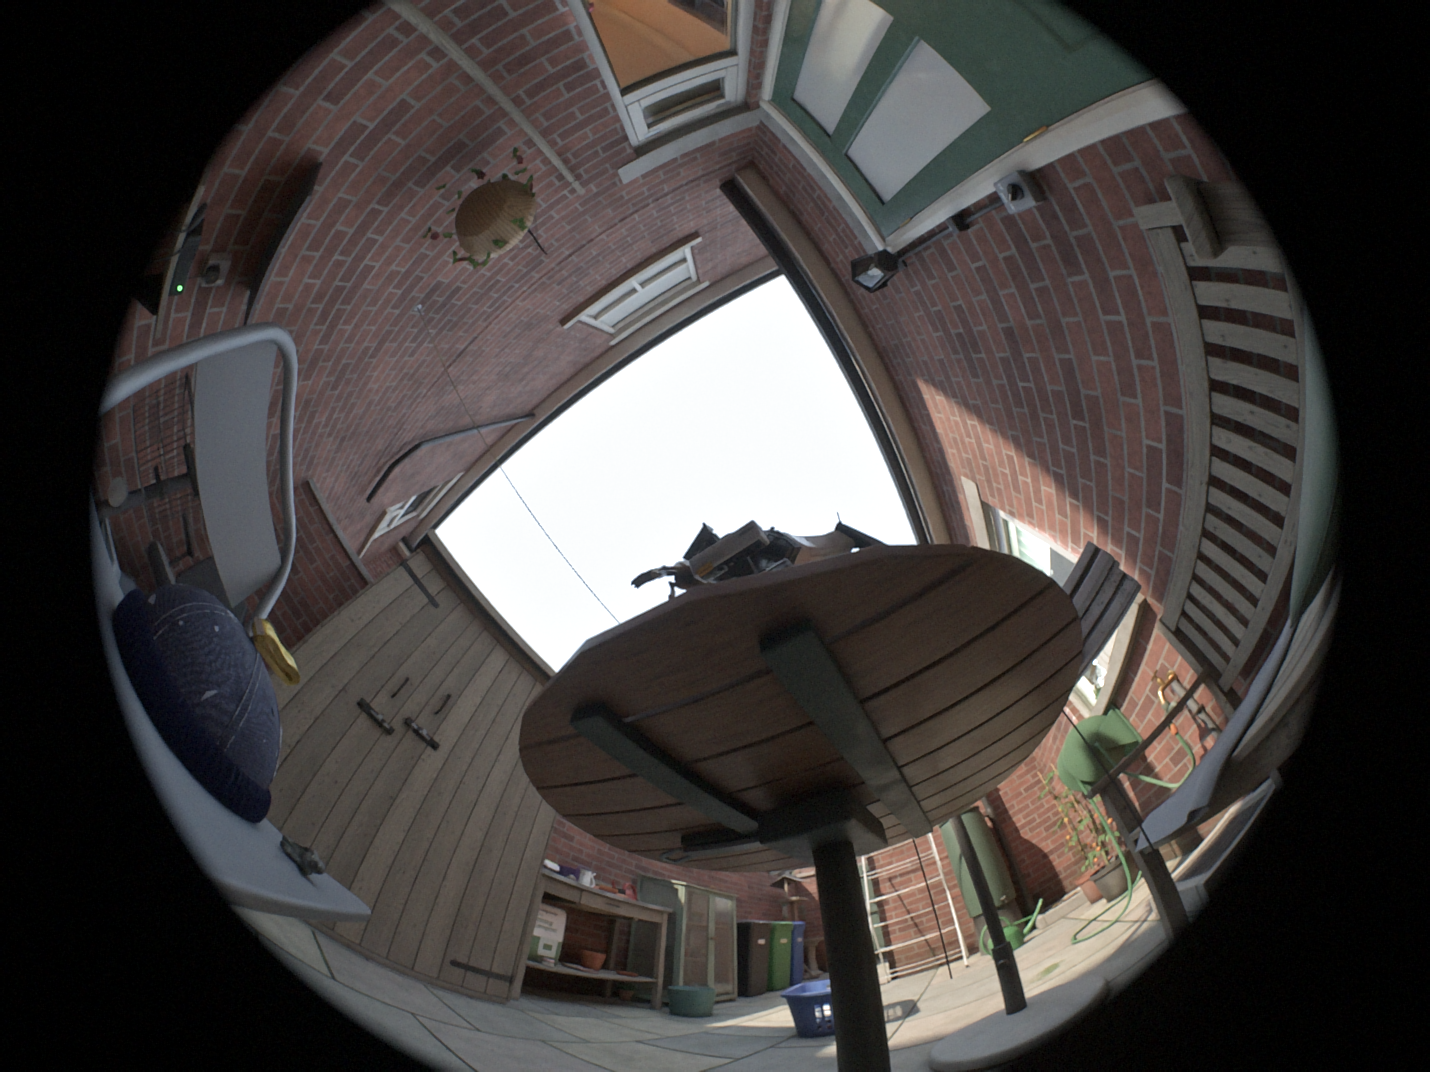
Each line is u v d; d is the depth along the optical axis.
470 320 1.555
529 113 0.510
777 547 0.518
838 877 0.226
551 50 0.283
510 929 0.626
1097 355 0.520
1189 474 0.313
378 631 1.086
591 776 0.298
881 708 0.251
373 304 0.838
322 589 1.218
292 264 0.334
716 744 0.265
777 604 0.210
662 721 0.254
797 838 0.252
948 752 0.291
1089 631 0.291
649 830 0.357
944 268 0.923
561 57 0.327
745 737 0.261
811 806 0.272
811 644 0.203
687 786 0.272
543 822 1.242
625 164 1.059
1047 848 1.065
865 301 1.655
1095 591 0.238
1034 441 0.996
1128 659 0.697
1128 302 0.330
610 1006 0.565
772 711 0.248
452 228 0.827
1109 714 0.781
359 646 0.958
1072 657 0.248
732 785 0.296
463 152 0.514
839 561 0.209
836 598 0.209
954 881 1.351
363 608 1.059
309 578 1.151
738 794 0.304
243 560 0.183
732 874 2.756
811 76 0.564
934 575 0.203
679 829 0.355
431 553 1.591
